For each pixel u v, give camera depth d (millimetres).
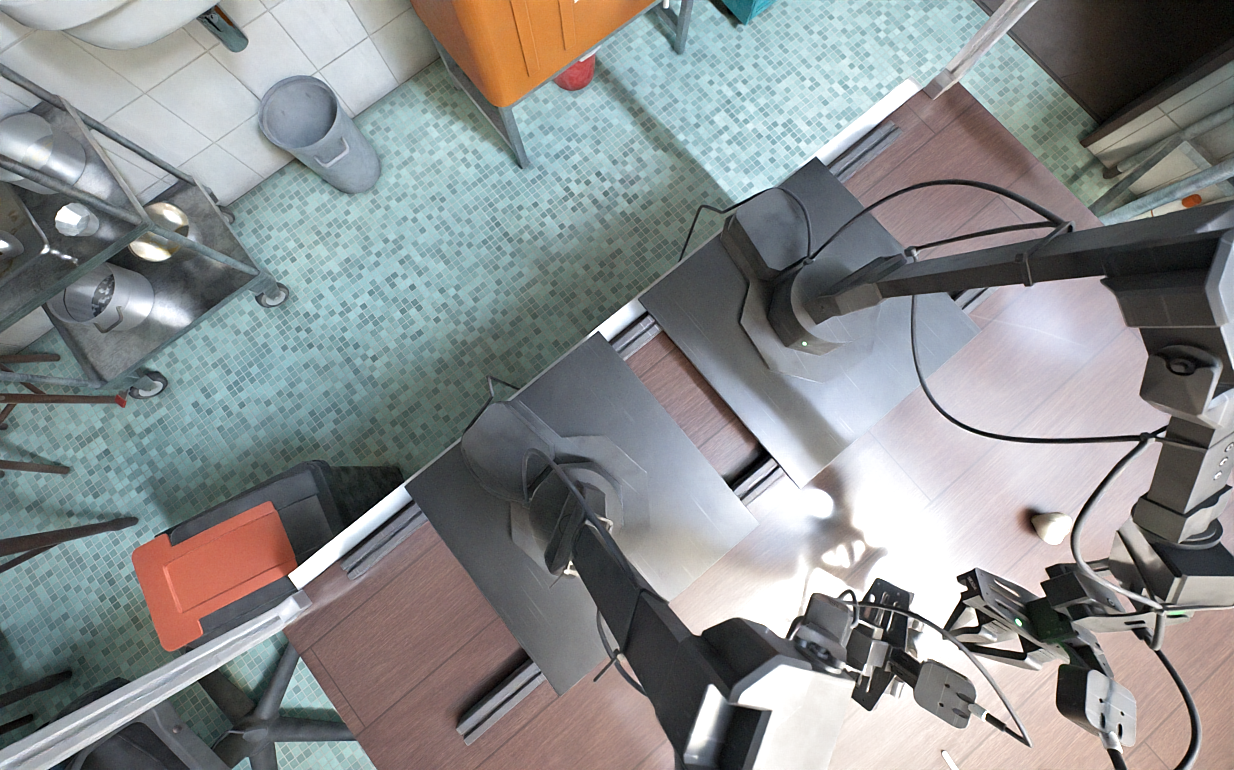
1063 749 623
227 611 891
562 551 457
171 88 1179
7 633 1375
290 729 1241
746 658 232
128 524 1381
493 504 636
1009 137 735
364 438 1437
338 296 1495
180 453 1437
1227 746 621
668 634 265
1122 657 637
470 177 1542
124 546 1403
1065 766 620
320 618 654
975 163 730
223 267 1333
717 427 682
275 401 1454
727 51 1590
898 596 532
